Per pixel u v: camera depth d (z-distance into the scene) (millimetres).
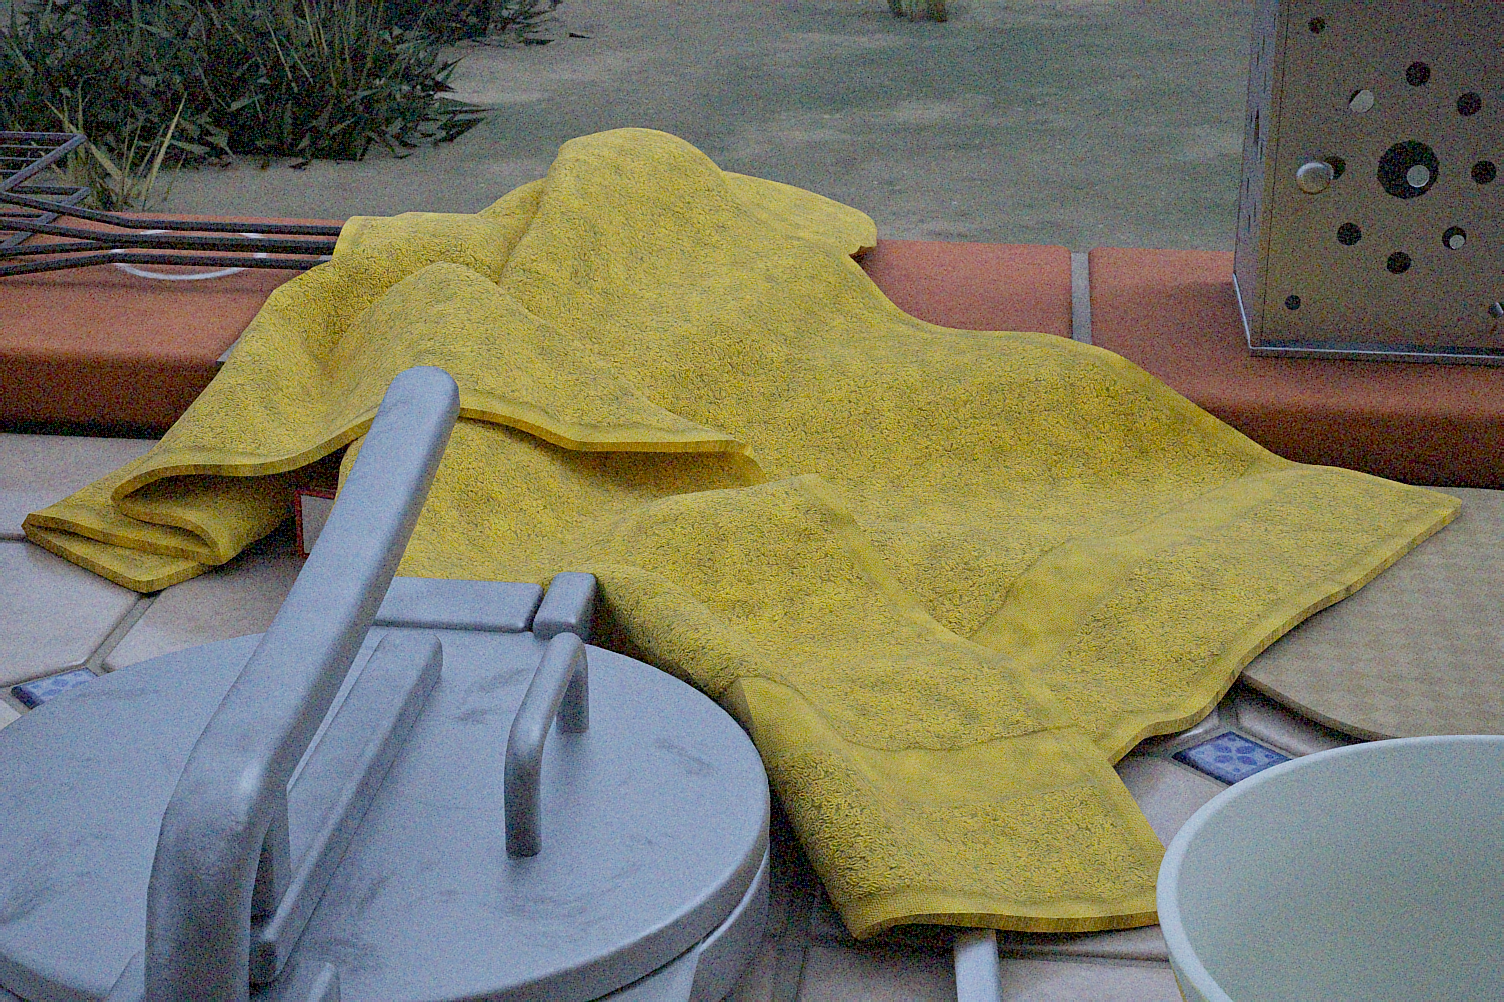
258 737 488
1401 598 779
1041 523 843
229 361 850
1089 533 829
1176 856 463
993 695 685
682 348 895
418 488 593
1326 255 912
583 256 914
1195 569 767
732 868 550
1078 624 751
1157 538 796
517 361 837
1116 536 811
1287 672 725
